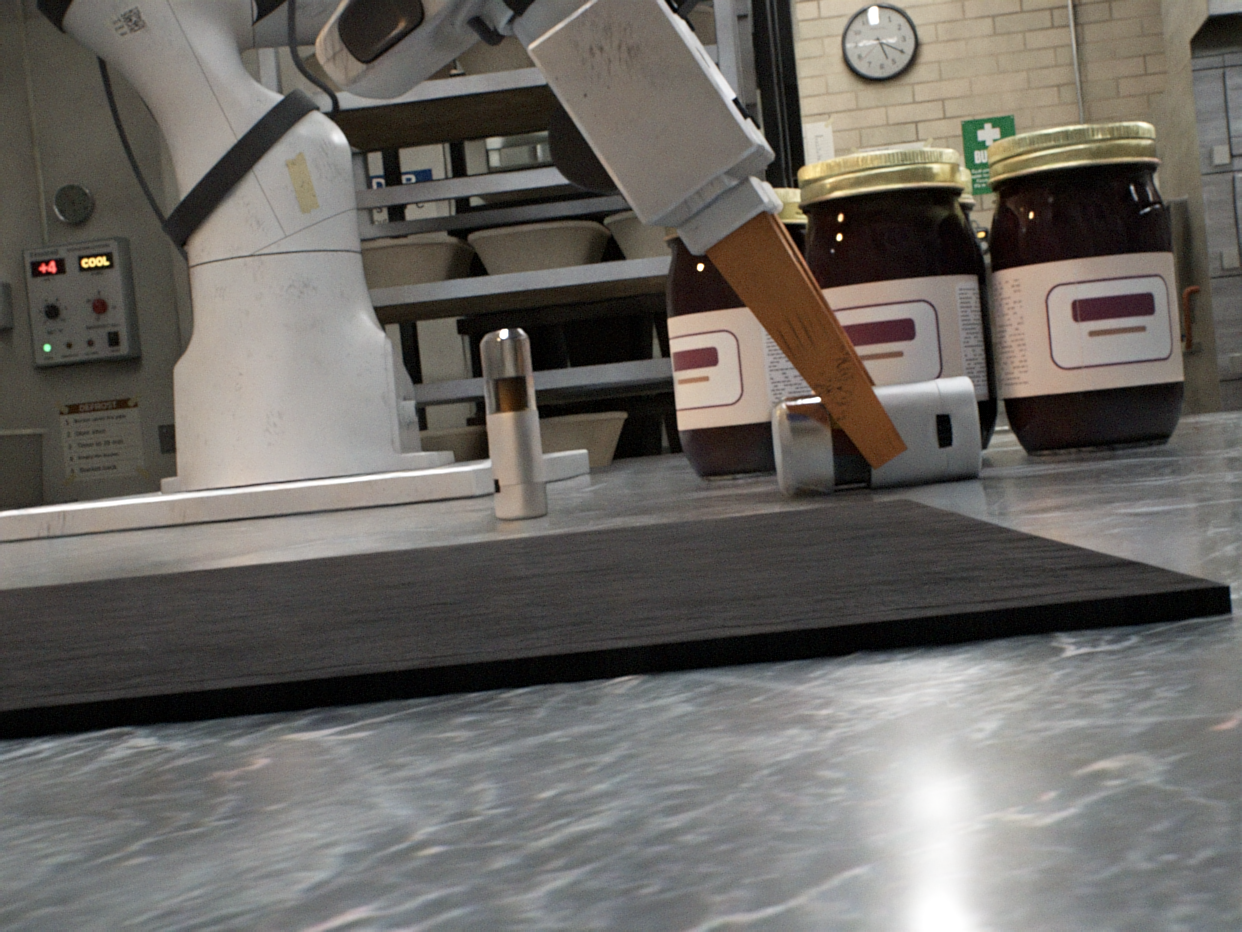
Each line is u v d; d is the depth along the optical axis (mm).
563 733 204
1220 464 626
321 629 315
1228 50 6099
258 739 222
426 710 233
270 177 1217
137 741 231
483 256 2814
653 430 3411
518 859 145
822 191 862
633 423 3279
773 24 3308
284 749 213
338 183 1246
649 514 681
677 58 645
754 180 652
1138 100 7709
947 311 852
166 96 1225
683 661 246
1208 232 6137
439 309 2921
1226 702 182
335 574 457
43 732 245
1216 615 246
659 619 276
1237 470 580
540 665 246
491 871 142
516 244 2770
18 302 5682
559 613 301
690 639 247
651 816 156
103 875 154
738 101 656
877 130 7861
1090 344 829
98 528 1135
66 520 1138
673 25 644
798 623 253
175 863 156
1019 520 459
